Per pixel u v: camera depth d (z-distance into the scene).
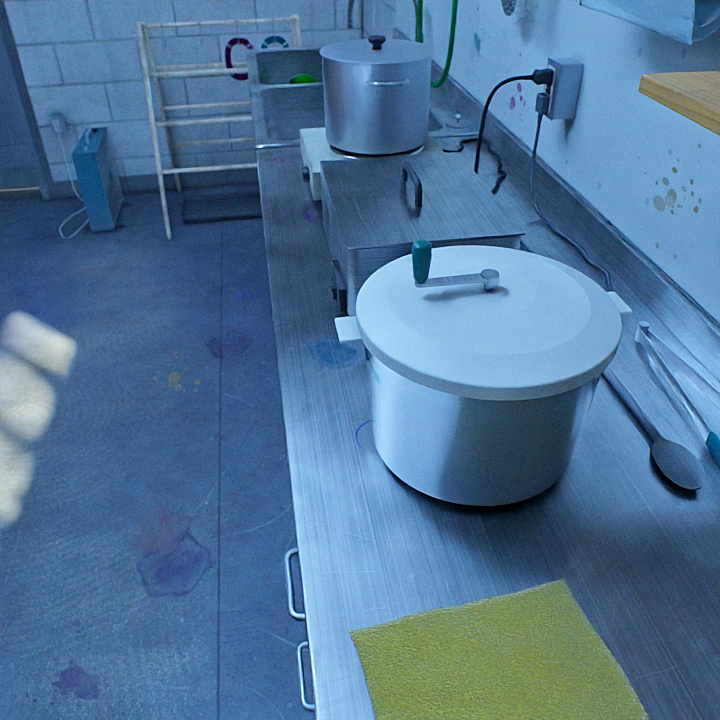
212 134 3.673
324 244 1.270
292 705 1.453
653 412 0.874
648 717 0.550
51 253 3.195
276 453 2.088
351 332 0.704
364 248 0.964
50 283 2.961
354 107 1.359
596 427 0.851
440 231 0.998
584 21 1.204
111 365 2.464
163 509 1.906
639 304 1.090
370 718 0.560
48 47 3.286
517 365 0.623
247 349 2.541
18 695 1.469
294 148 1.710
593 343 0.654
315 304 1.096
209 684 1.492
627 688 0.571
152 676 1.507
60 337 2.615
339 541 0.710
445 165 1.220
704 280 0.949
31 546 1.801
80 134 3.554
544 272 0.750
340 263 1.064
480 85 1.790
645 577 0.670
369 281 0.763
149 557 1.772
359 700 0.572
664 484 0.771
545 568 0.680
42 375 2.418
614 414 0.871
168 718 1.430
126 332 2.640
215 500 1.933
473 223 1.019
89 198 3.255
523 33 1.476
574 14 1.238
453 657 0.597
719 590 0.656
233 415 2.234
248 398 2.306
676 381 0.888
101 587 1.697
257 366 2.453
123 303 2.817
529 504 0.749
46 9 3.188
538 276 0.739
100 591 1.687
